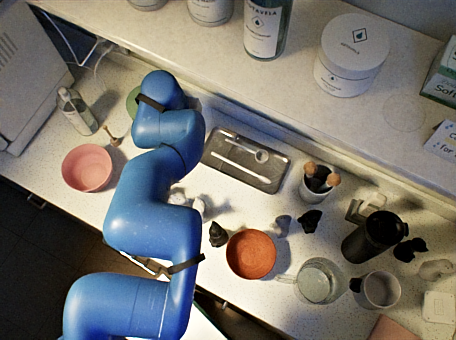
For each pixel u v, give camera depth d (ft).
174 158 2.403
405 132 1.930
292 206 3.650
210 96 3.792
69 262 6.124
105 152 3.637
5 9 2.946
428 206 3.551
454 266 3.466
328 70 1.847
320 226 3.589
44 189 3.729
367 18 1.852
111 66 4.138
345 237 3.556
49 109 3.880
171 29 2.133
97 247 6.191
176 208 2.081
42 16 4.105
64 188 3.730
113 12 2.172
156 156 2.346
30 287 6.015
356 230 3.122
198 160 2.589
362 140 1.920
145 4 2.109
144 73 4.041
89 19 2.159
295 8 2.166
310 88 2.011
